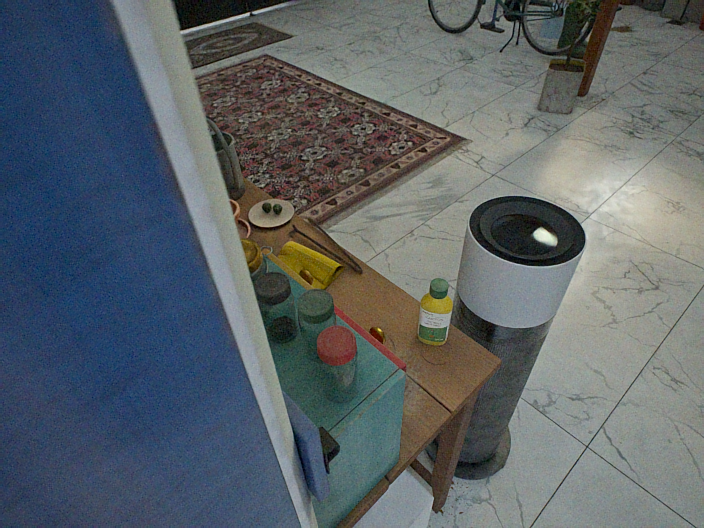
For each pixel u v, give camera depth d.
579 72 3.217
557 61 3.338
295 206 2.625
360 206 2.617
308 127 3.313
